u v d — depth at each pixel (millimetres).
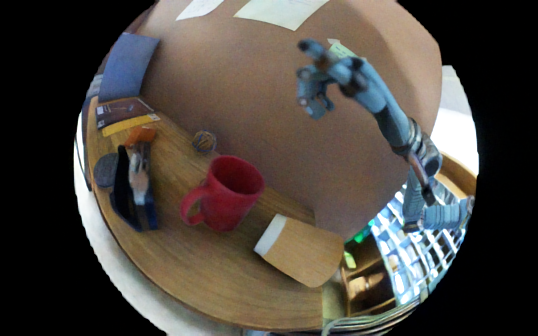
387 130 110
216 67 251
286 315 82
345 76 80
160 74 257
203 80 268
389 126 103
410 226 179
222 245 150
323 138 293
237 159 192
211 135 275
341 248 131
